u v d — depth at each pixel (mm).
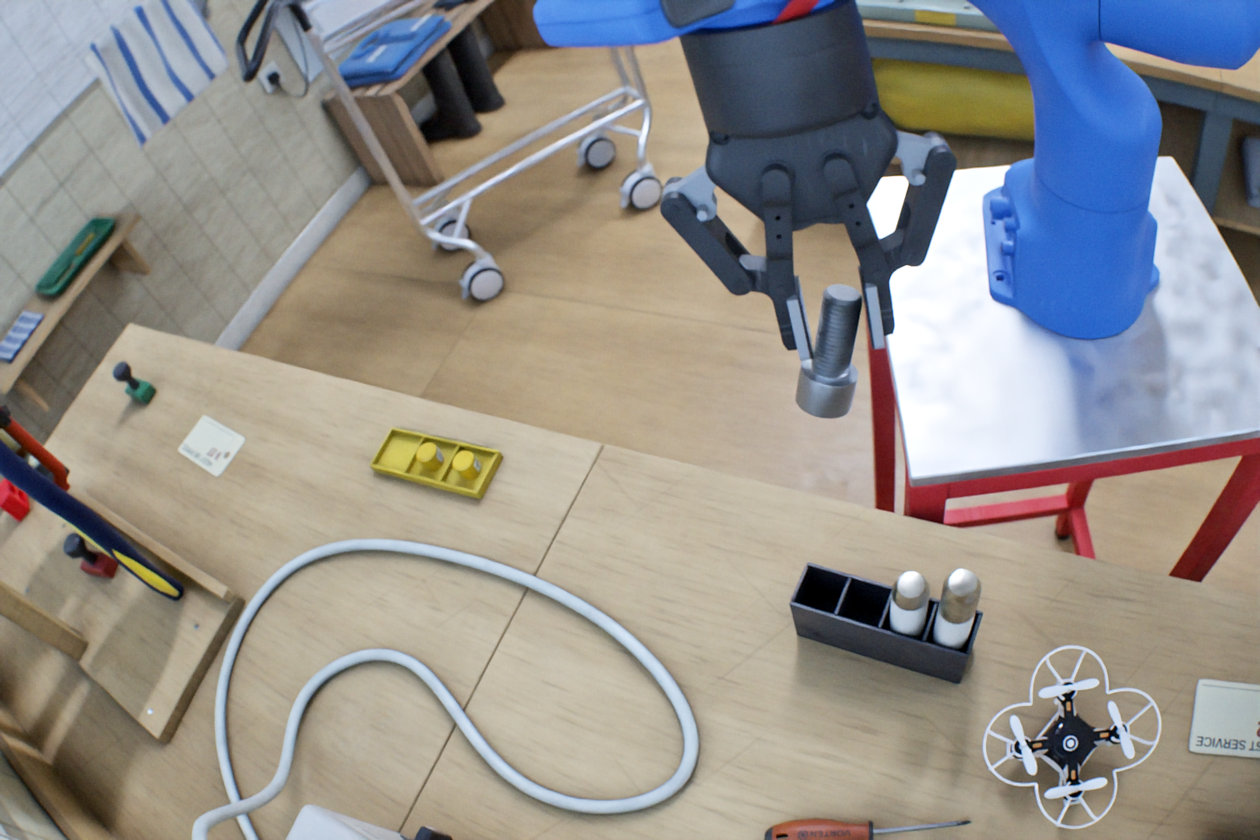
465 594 718
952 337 703
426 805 605
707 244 361
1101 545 1408
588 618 666
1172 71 1270
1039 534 1467
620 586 683
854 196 330
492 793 600
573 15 253
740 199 346
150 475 944
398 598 734
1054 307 660
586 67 2985
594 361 2053
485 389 2100
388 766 634
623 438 1889
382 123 2573
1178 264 673
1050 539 1453
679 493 721
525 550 729
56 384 1944
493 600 707
